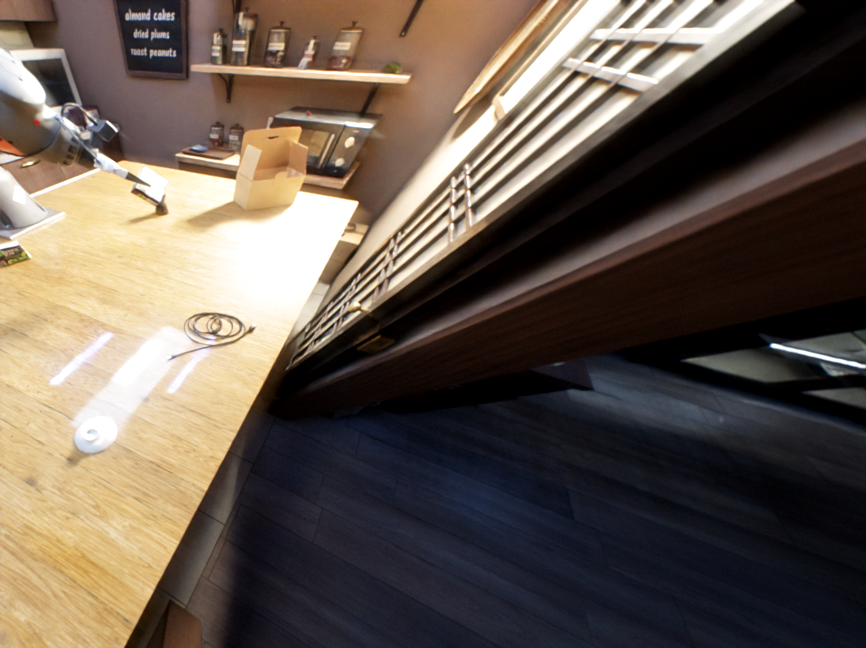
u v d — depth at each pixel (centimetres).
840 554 95.9
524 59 80.6
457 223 39.6
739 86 17.8
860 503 106.4
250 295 72.0
